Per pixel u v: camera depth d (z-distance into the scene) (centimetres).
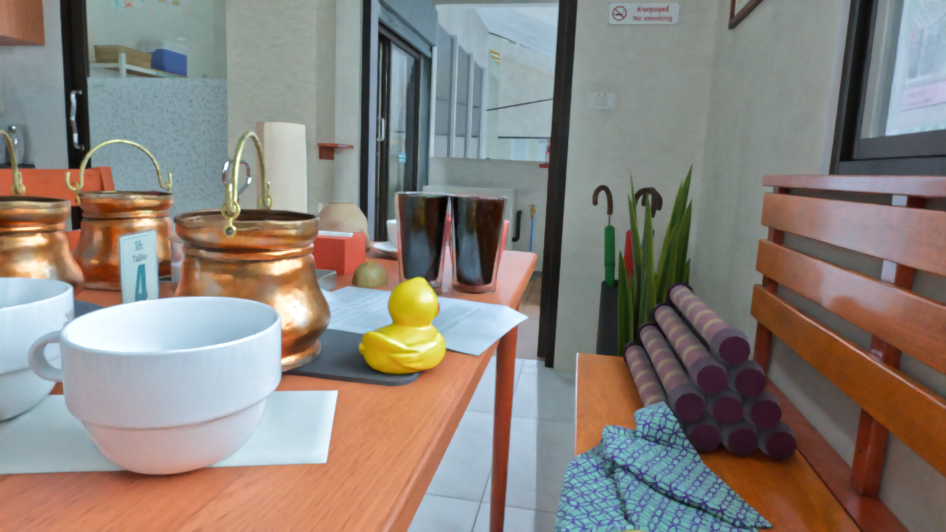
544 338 285.9
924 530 80.8
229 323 40.3
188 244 47.6
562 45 265.3
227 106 264.4
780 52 157.0
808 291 115.1
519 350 301.4
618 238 259.4
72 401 30.4
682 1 241.0
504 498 133.5
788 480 96.9
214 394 31.0
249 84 260.8
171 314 39.6
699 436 104.3
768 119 163.5
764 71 170.2
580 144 256.9
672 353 127.4
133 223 77.0
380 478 33.6
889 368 84.9
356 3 267.5
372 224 291.3
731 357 101.4
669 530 81.1
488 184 542.5
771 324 135.1
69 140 306.5
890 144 104.1
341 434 38.9
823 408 115.8
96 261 75.2
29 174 115.8
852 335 106.0
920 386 77.6
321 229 113.5
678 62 244.6
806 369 125.5
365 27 271.2
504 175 538.5
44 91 306.1
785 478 97.6
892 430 82.0
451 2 526.1
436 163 549.3
